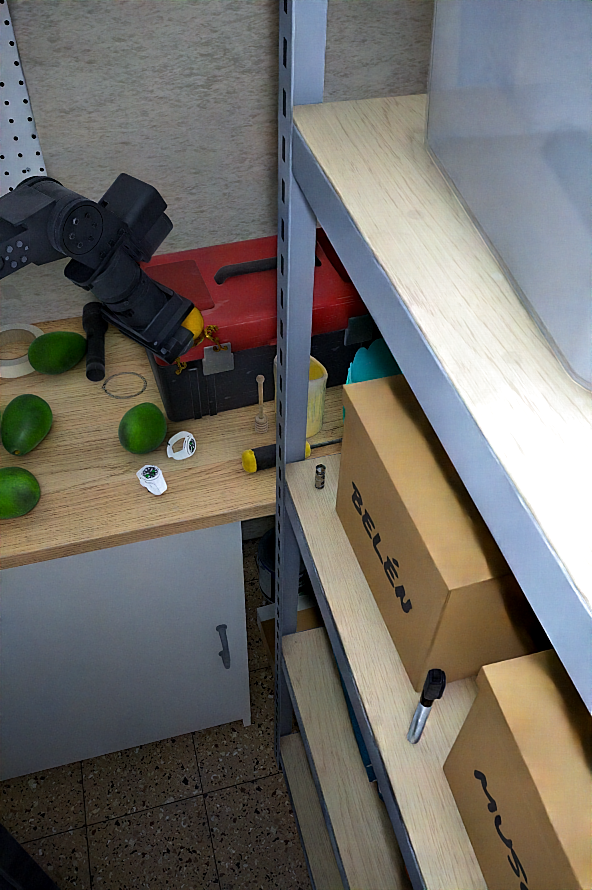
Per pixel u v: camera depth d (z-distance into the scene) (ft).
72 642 4.024
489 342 1.336
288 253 2.208
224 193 4.081
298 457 3.088
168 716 5.010
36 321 4.344
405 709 2.382
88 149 3.709
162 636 4.233
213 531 3.643
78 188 3.839
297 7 1.833
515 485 1.121
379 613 2.616
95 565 3.585
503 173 1.768
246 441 3.732
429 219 1.617
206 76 3.609
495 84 3.367
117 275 2.544
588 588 0.990
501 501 1.158
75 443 3.695
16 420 3.517
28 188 2.275
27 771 5.041
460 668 2.380
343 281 3.679
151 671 4.495
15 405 3.556
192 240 4.237
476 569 1.973
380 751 2.290
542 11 2.937
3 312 4.242
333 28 3.606
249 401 3.870
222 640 4.284
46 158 3.685
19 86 3.355
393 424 2.331
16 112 3.430
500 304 1.414
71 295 4.282
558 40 2.874
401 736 2.323
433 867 2.074
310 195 1.888
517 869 1.802
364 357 3.629
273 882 4.914
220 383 3.698
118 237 2.441
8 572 3.445
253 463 3.520
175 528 3.415
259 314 3.494
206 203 4.095
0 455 3.629
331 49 3.676
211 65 3.578
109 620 3.966
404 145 1.854
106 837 5.074
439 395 1.319
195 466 3.612
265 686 5.838
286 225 2.159
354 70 3.782
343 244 1.697
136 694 4.657
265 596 6.359
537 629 2.341
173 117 3.708
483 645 2.299
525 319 1.384
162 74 3.547
